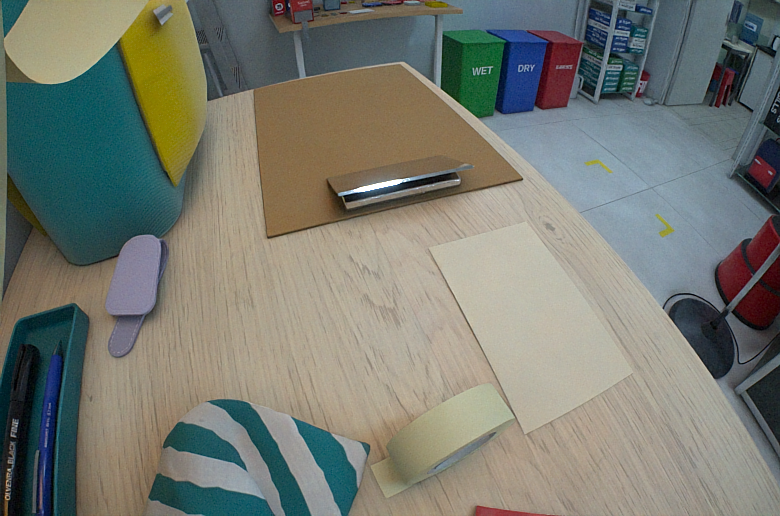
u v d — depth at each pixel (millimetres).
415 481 140
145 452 163
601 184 1734
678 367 173
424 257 256
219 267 260
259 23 1754
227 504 126
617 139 2079
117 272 236
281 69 1985
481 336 208
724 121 2456
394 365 201
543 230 268
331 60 2042
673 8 1998
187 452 137
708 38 2111
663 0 2055
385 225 281
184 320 228
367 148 354
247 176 340
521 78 2119
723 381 889
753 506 96
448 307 226
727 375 900
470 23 2099
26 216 240
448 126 379
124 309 220
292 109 431
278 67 1971
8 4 120
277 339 217
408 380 194
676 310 1113
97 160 214
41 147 188
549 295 225
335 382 196
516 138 2069
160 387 193
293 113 422
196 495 125
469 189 302
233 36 1755
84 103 186
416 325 219
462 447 120
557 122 2223
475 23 2106
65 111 182
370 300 234
